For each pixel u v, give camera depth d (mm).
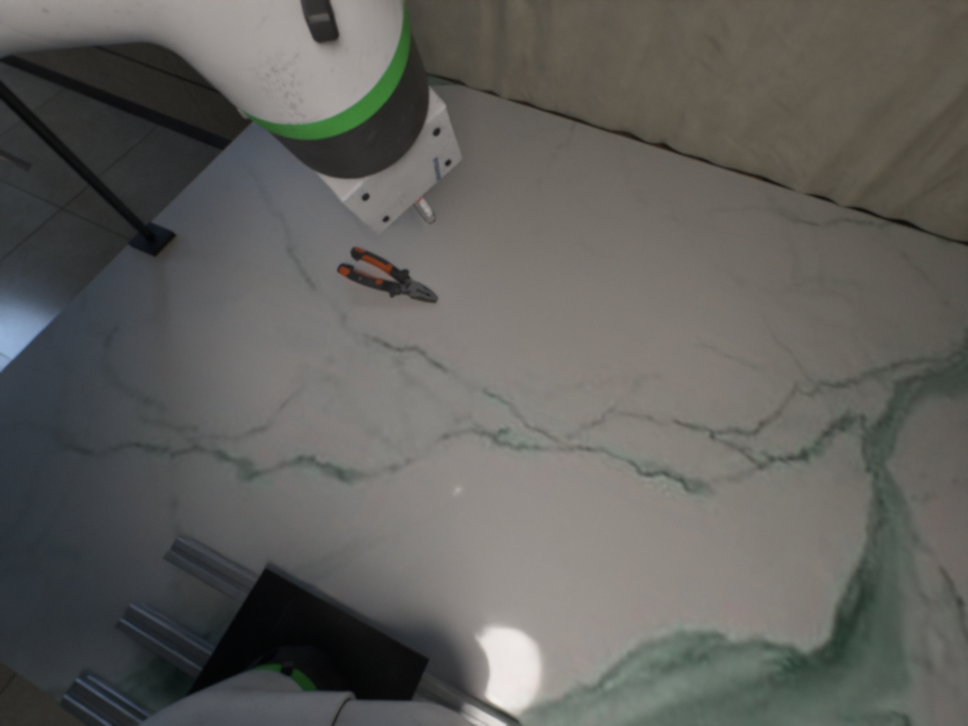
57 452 690
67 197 1914
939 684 581
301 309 802
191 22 152
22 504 658
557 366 762
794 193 934
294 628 566
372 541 643
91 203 1902
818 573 634
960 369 770
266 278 829
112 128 2092
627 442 709
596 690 573
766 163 928
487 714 537
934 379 761
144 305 801
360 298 813
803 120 834
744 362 770
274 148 969
